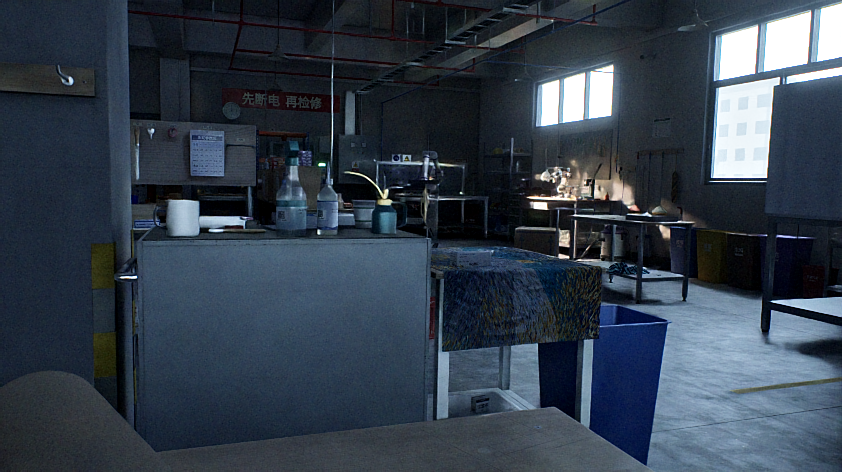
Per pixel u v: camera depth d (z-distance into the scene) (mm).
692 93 7867
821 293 5877
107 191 1644
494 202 12757
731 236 6735
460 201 13939
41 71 1555
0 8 1529
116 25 1789
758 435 2681
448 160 13754
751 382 3418
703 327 4752
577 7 7533
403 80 13247
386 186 12635
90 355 1666
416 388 1745
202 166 4102
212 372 1556
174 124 4054
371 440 600
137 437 399
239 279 1557
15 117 1560
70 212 1620
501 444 598
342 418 1680
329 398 1663
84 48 1597
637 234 8821
